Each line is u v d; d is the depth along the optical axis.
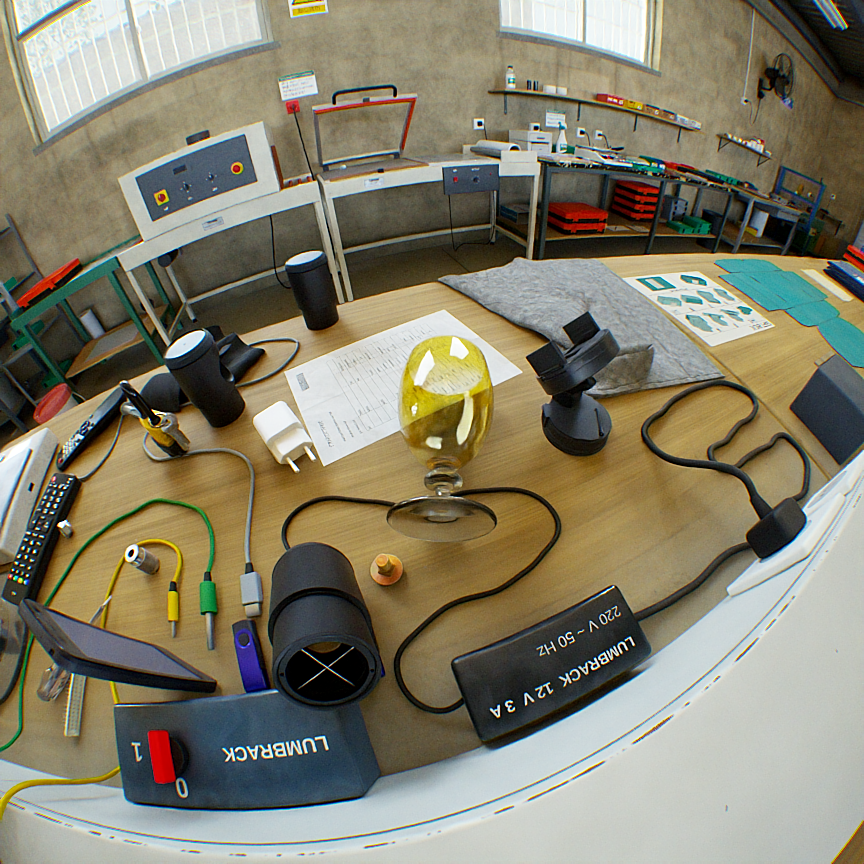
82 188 1.316
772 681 0.073
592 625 0.176
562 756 0.095
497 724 0.147
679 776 0.063
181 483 0.311
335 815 0.093
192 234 1.424
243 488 0.303
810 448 0.265
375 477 0.301
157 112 1.235
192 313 2.219
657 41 1.474
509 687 0.160
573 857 0.052
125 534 0.272
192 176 1.185
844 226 2.687
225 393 0.335
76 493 0.304
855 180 2.033
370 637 0.146
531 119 2.030
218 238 2.059
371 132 1.875
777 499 0.236
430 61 1.558
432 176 1.633
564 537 0.250
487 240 2.744
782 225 3.129
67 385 1.514
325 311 0.449
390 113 1.802
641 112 1.854
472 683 0.164
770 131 2.156
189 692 0.181
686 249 2.747
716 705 0.076
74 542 0.264
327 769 0.122
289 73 1.392
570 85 1.822
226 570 0.249
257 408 0.373
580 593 0.220
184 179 1.177
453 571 0.242
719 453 0.281
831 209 2.792
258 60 1.254
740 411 0.313
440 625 0.217
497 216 2.576
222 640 0.211
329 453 0.322
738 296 0.503
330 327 0.469
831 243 3.105
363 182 1.555
